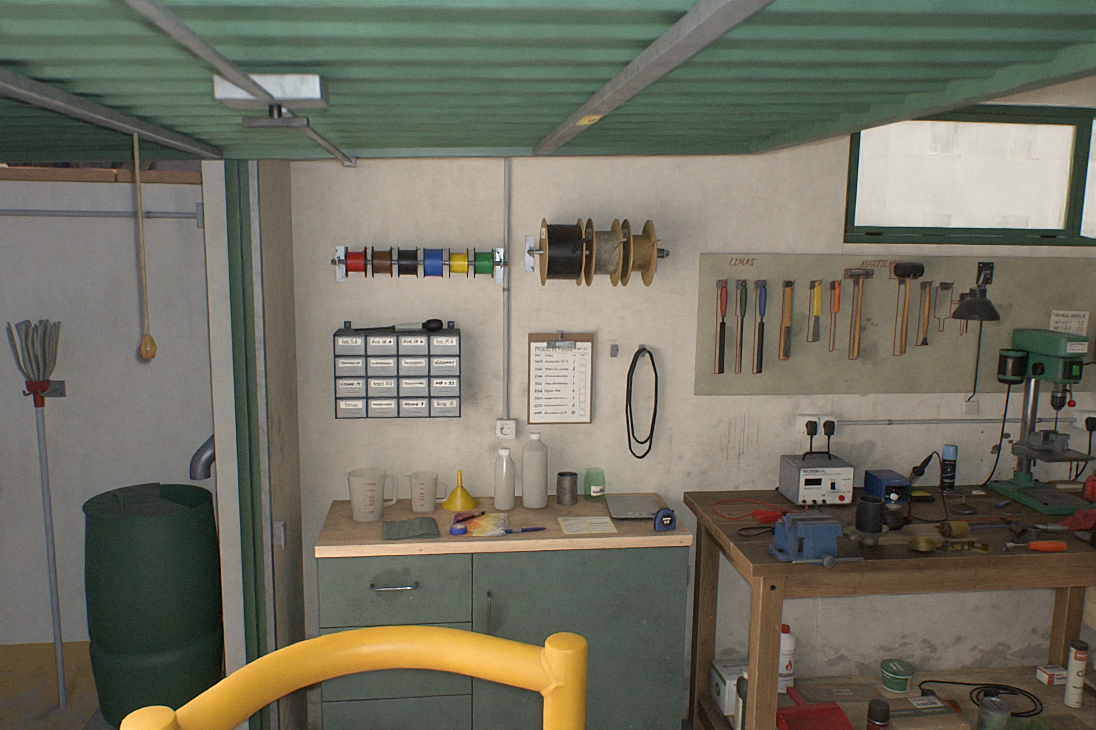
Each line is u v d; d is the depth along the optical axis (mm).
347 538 2614
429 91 1339
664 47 961
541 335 2958
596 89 1368
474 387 2984
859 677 3303
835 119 1821
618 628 2718
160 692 2608
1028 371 3090
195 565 2627
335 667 1639
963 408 3209
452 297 2925
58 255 2749
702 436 3116
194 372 2858
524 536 2653
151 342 1668
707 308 3012
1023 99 3067
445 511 2878
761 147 2260
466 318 2943
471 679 2684
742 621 3253
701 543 3088
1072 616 3326
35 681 2954
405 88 1331
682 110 1647
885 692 3197
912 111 1541
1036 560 2569
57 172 2699
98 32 915
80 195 2729
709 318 3019
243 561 2423
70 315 2782
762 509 2948
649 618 2726
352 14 903
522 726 2730
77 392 2822
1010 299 3149
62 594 2920
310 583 3021
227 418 2404
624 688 2754
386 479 2996
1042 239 3214
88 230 2748
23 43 1006
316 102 1206
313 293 2866
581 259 2737
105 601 2549
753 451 3150
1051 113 3140
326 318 2884
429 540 2607
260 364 2355
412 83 1327
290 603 2747
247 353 2361
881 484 3029
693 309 3037
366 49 1068
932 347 3141
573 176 2912
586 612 2696
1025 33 1038
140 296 2799
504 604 2658
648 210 2962
